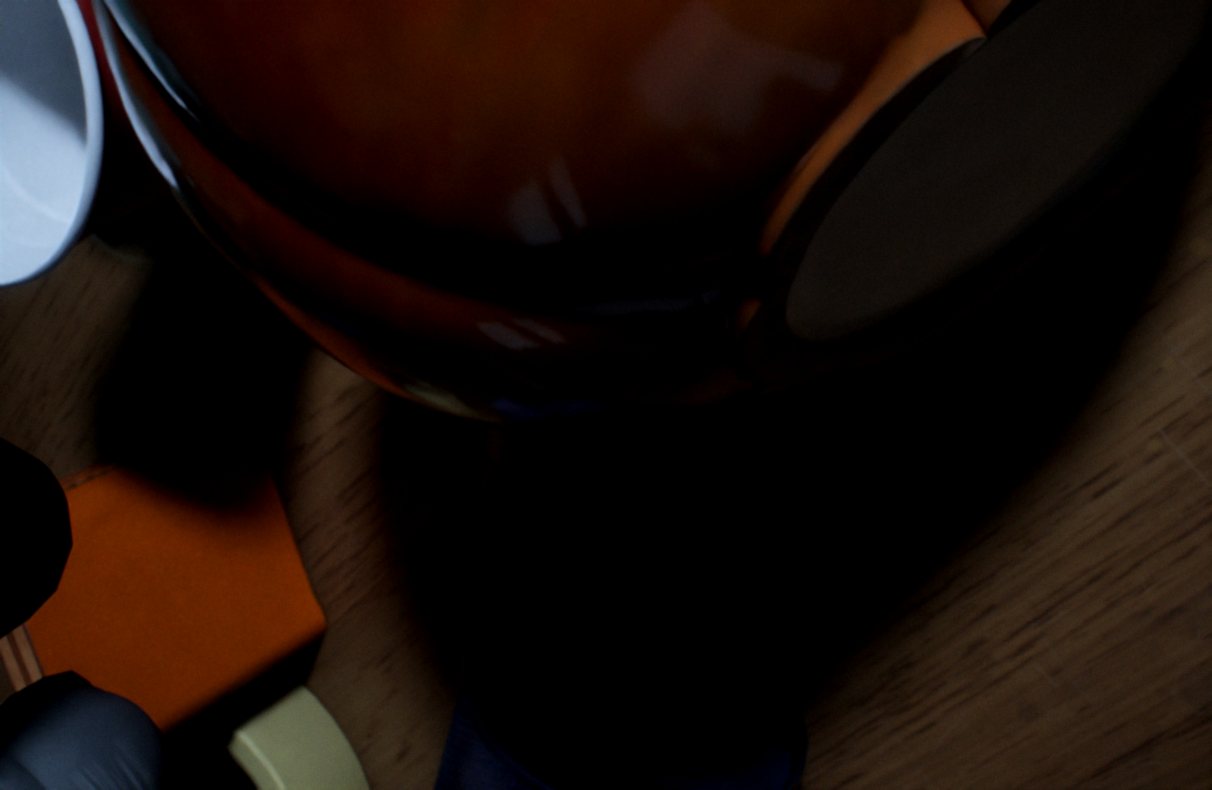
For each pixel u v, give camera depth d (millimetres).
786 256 168
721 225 160
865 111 151
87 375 463
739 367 189
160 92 179
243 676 411
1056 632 320
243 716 435
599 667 391
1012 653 328
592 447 370
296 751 437
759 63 142
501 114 145
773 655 361
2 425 495
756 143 150
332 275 176
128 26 171
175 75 166
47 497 99
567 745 392
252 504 422
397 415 400
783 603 355
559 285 168
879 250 191
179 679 393
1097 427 302
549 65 141
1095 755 324
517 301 171
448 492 399
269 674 452
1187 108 208
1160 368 291
